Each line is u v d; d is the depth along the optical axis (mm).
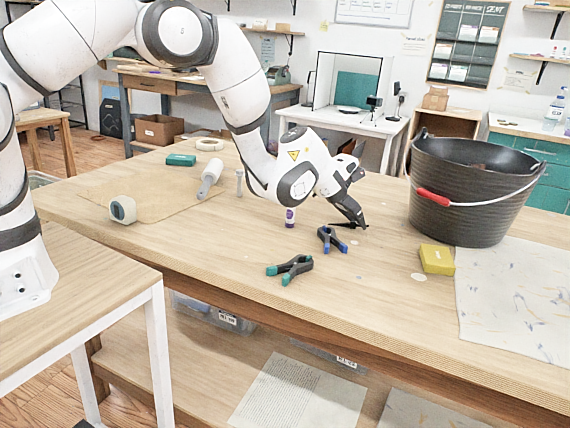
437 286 844
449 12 2847
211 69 699
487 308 783
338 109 3299
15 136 579
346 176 935
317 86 3107
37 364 590
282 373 1365
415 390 1337
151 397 1274
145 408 1470
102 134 4814
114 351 1395
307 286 810
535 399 613
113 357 1370
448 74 3003
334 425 1194
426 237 1052
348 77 3294
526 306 798
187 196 1173
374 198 1279
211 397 1254
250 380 1328
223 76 703
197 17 596
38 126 2194
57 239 874
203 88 3313
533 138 2392
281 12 3408
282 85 3394
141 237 940
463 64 2932
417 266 913
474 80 2939
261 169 906
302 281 825
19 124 2071
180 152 1572
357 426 1197
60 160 3885
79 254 826
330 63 3242
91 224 979
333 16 3232
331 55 3218
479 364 643
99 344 1388
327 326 748
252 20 3551
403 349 691
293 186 840
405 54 3099
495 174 874
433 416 1201
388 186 1392
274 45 3546
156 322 817
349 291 805
